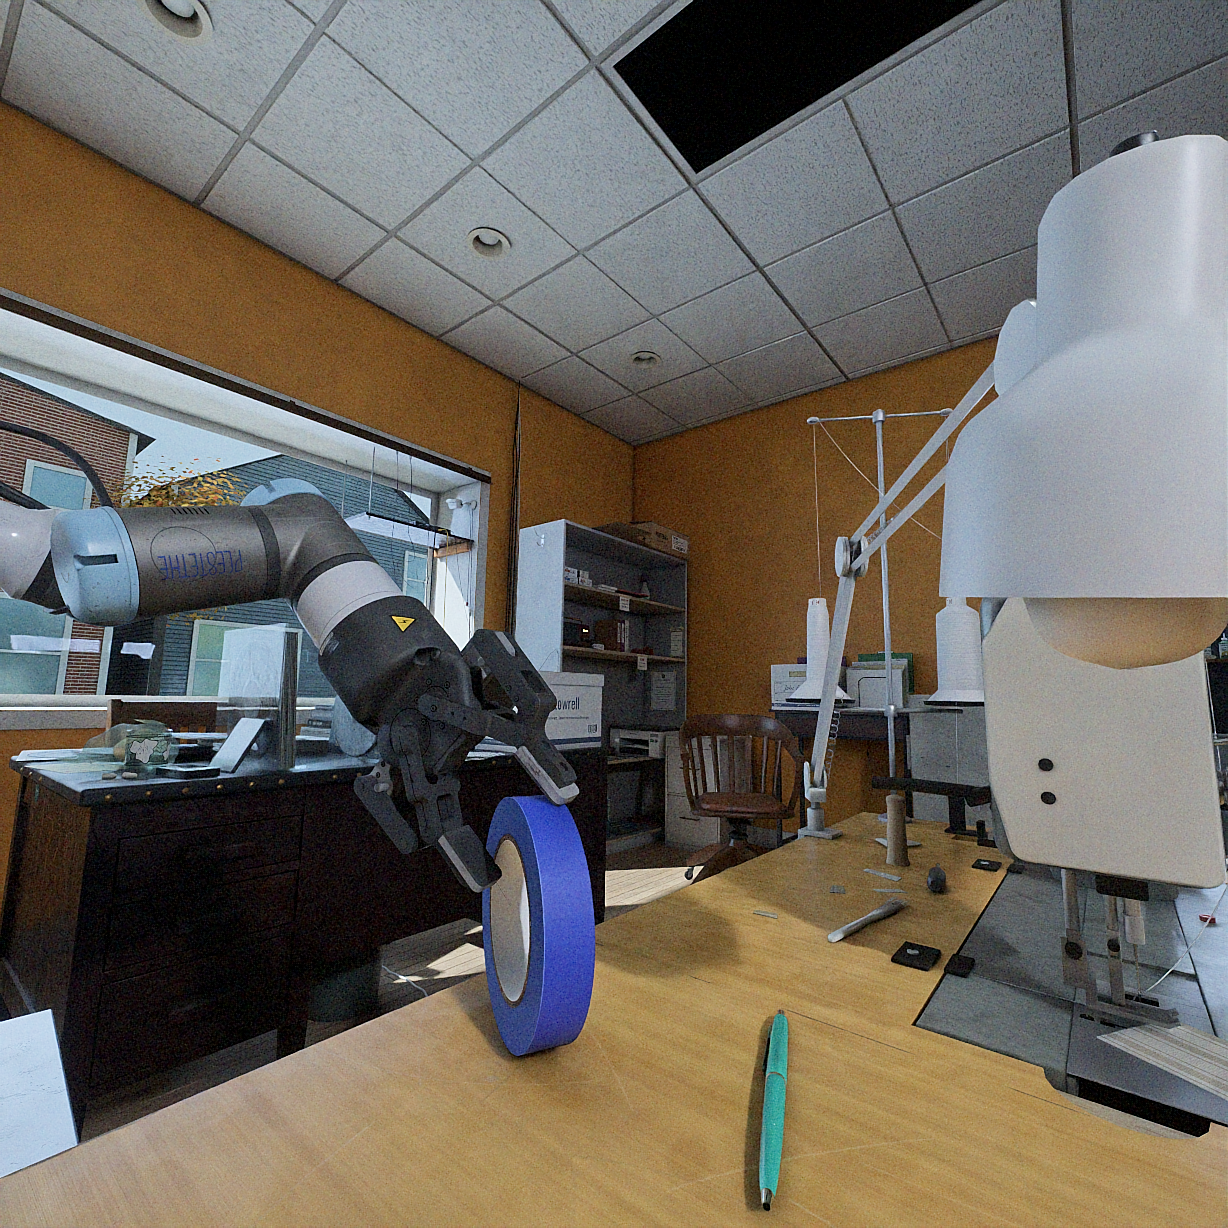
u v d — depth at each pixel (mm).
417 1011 344
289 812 1374
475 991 369
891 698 954
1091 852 321
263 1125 252
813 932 474
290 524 393
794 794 2851
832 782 3723
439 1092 275
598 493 4639
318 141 2304
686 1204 216
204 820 1245
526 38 1929
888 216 2607
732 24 1880
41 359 2469
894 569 3638
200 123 2240
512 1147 242
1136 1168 237
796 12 1844
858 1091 281
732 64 1998
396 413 3324
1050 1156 243
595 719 2237
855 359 3700
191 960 1216
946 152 2301
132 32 1933
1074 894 358
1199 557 159
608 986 379
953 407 3535
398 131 2256
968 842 793
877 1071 296
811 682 964
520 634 3634
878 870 652
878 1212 214
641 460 4971
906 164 2356
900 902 549
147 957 1158
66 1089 405
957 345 3535
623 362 3780
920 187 2459
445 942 2323
